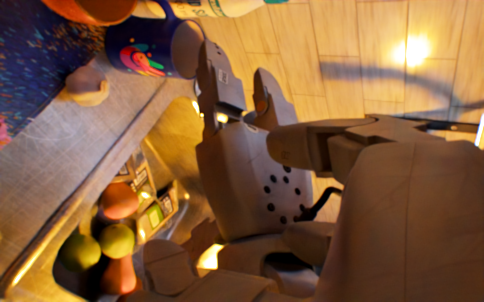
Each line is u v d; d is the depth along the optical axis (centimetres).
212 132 27.5
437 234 8.1
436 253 7.8
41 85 47.6
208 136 27.7
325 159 18.4
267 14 65.0
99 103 51.3
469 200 8.6
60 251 73.0
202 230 29.9
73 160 53.3
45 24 46.9
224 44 74.0
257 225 24.9
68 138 52.1
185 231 104.8
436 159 10.4
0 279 47.8
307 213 23.0
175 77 53.5
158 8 59.3
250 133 27.4
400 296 7.4
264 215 25.1
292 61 71.3
